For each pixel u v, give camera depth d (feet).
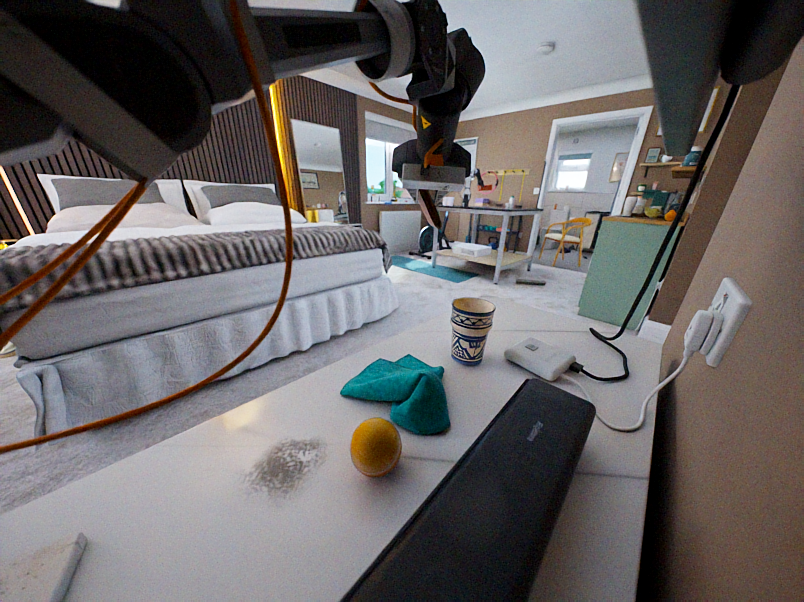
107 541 0.736
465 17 7.050
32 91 0.340
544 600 0.658
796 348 0.591
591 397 1.359
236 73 0.499
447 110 1.055
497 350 1.755
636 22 6.940
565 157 18.912
